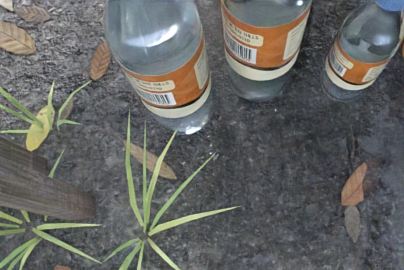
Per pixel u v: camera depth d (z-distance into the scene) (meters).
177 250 0.533
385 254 0.508
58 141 0.588
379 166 0.535
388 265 0.505
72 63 0.619
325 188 0.536
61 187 0.458
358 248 0.513
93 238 0.547
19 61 0.628
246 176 0.550
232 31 0.420
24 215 0.557
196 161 0.562
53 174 0.576
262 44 0.416
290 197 0.537
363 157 0.542
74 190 0.494
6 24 0.645
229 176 0.552
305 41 0.593
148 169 0.562
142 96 0.455
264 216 0.534
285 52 0.443
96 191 0.563
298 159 0.549
